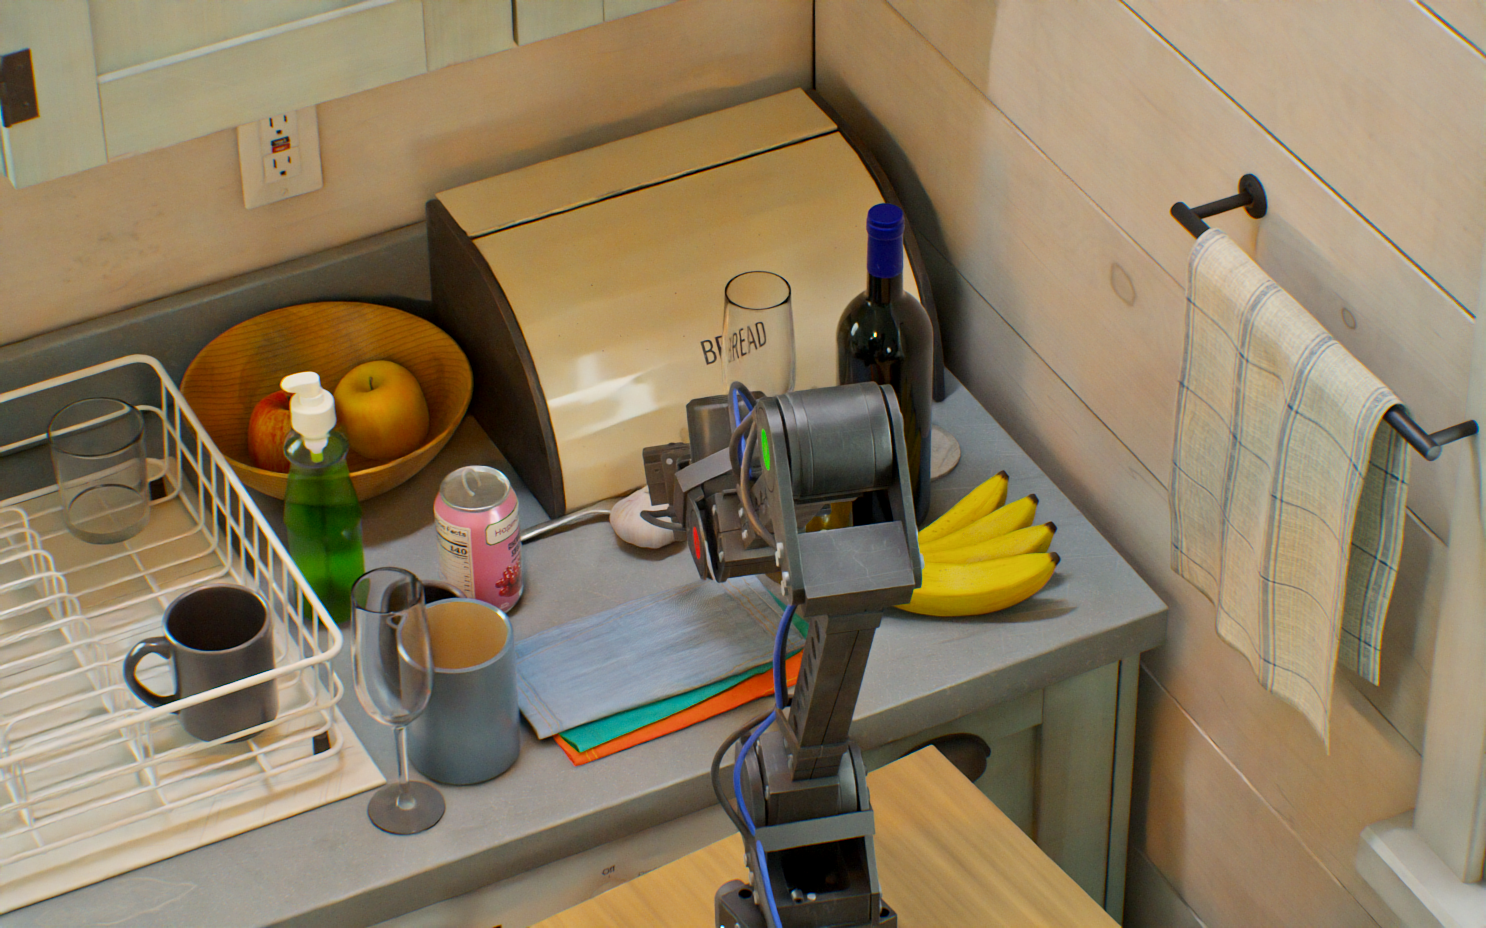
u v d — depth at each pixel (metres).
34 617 3.241
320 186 3.429
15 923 2.978
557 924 2.992
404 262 3.497
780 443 2.541
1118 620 3.231
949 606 3.219
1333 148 2.843
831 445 2.542
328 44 2.959
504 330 3.303
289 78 2.959
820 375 3.392
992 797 3.342
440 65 3.016
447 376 3.388
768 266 3.375
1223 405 2.944
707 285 3.355
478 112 3.473
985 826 3.068
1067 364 3.331
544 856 3.071
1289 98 2.878
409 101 3.433
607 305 3.326
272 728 3.135
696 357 3.343
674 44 3.530
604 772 3.101
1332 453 2.824
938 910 2.998
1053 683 3.230
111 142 2.918
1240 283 2.875
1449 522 2.849
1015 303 3.386
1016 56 3.248
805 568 2.545
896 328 3.188
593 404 3.312
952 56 3.355
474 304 3.354
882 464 2.551
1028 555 3.209
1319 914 3.211
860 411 2.549
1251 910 3.320
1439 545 2.871
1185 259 3.092
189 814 3.060
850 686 2.685
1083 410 3.333
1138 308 3.186
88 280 3.381
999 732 3.288
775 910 2.829
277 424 3.290
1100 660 3.241
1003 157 3.324
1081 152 3.196
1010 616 3.237
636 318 3.330
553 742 3.128
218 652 3.024
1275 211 2.944
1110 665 3.305
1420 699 2.960
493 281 3.311
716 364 3.351
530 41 3.042
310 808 3.068
